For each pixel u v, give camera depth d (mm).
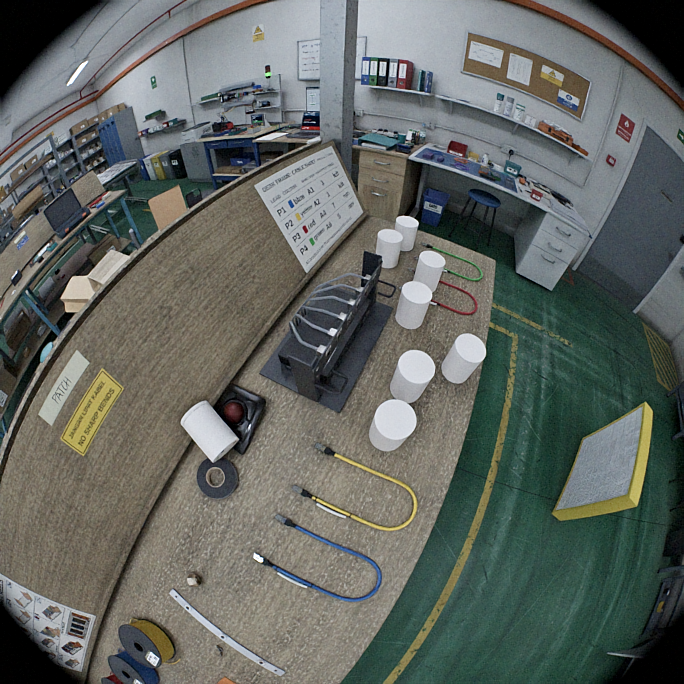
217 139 2193
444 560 985
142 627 220
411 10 897
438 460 526
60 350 307
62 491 253
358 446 543
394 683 559
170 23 988
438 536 1058
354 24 419
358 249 887
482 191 1956
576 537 933
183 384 504
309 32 1349
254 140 2061
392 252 784
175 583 340
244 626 309
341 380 615
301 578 388
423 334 701
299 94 2093
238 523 441
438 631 753
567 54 591
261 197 609
